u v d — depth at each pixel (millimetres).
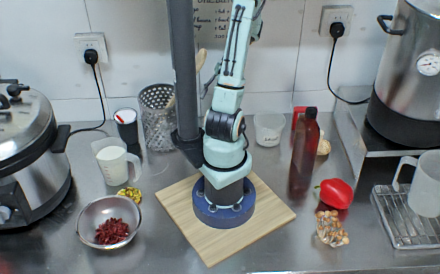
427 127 1134
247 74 1405
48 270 1086
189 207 1209
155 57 1347
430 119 1116
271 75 1412
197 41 1315
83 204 1233
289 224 1179
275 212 1194
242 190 1155
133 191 1244
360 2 1259
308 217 1195
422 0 992
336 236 1132
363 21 1300
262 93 1460
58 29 1268
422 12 968
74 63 1347
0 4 1210
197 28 1286
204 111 1499
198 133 1117
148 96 1365
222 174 1044
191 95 1017
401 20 1036
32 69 1354
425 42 1000
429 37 988
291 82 1435
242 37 941
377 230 1163
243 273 1075
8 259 1109
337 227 1097
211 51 1342
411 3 992
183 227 1161
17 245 1138
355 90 1394
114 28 1275
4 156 1006
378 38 1341
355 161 1290
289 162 1344
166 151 1374
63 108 1461
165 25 1276
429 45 998
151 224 1182
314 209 1214
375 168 1323
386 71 1131
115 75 1383
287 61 1380
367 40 1343
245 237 1137
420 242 1113
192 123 1073
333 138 1419
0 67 1344
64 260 1105
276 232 1161
